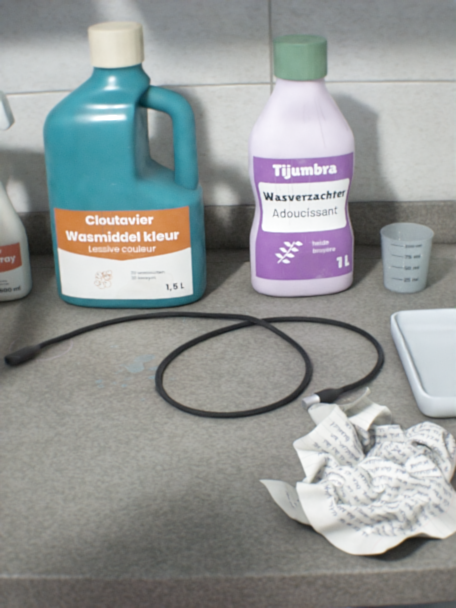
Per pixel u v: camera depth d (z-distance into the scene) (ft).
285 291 3.629
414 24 3.756
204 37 3.776
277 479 2.661
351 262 3.650
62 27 3.753
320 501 2.364
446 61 3.812
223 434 2.864
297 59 3.323
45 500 2.595
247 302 3.626
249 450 2.788
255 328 3.444
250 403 3.011
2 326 3.506
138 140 3.386
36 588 2.336
